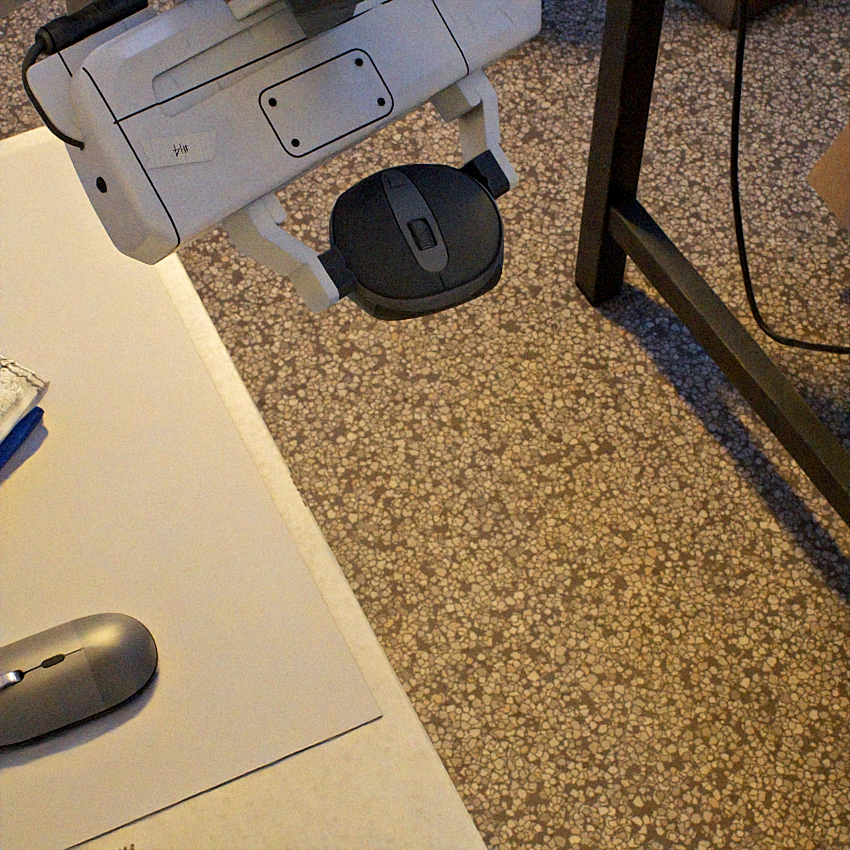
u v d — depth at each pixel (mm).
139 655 954
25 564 1003
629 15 1708
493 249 686
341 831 918
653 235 1901
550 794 1732
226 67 664
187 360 1082
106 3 658
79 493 1029
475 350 2029
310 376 2008
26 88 643
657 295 2074
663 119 2229
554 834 1709
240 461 1042
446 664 1809
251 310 2059
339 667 968
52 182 1162
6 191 1157
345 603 992
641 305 2065
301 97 673
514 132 2216
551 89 2257
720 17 2316
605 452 1952
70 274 1119
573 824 1714
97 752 940
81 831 916
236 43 668
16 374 1044
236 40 668
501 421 1975
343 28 687
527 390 1998
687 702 1786
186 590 994
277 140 665
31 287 1113
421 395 1994
